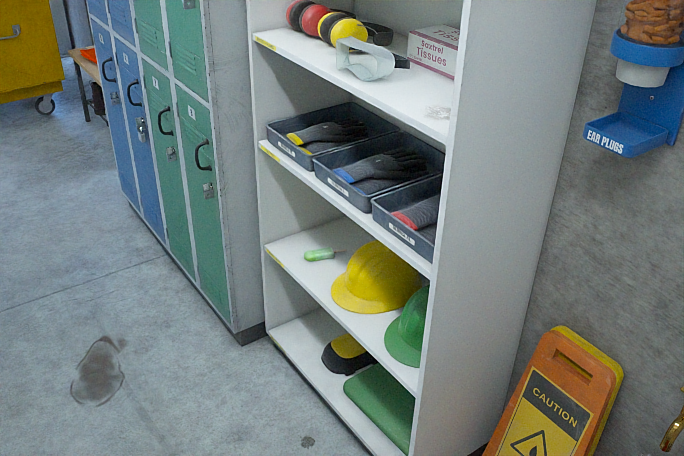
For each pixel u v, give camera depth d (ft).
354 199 5.191
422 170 5.701
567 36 4.041
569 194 4.731
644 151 3.783
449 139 3.908
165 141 7.501
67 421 6.768
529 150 4.384
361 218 5.098
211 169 6.508
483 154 4.107
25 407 6.906
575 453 5.047
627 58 3.521
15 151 11.928
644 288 4.430
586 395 4.898
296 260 6.659
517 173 4.429
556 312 5.209
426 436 5.507
